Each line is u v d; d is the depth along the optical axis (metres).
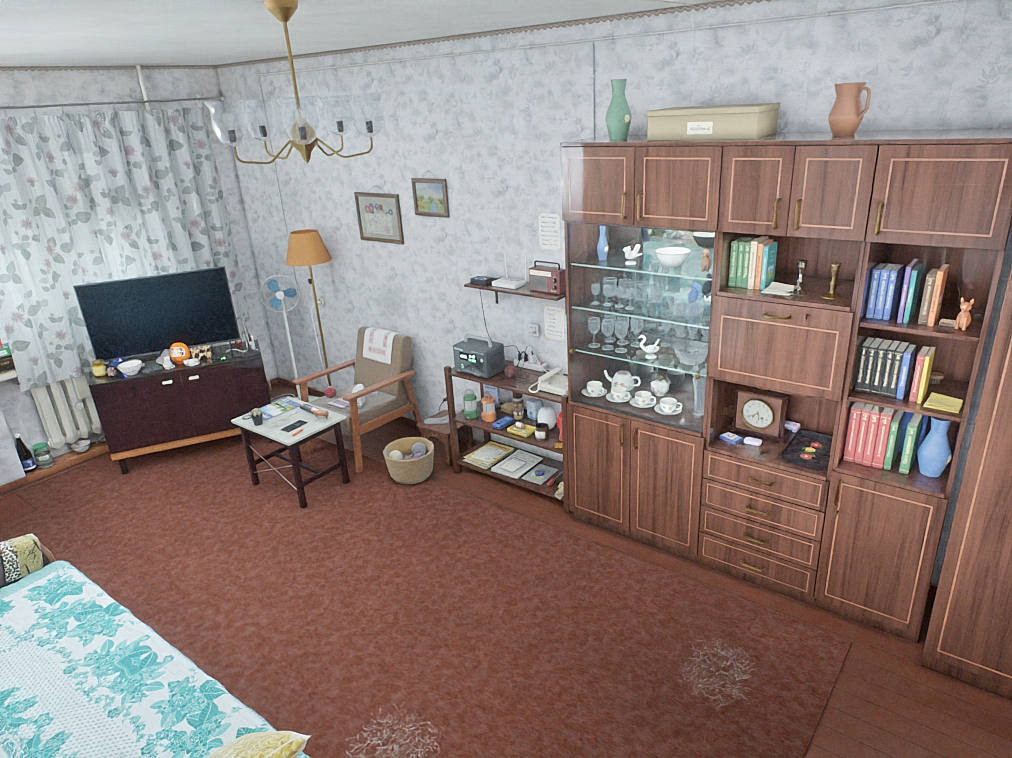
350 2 2.408
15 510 4.638
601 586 3.594
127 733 2.405
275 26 3.011
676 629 3.284
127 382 4.781
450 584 3.677
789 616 3.329
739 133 2.876
